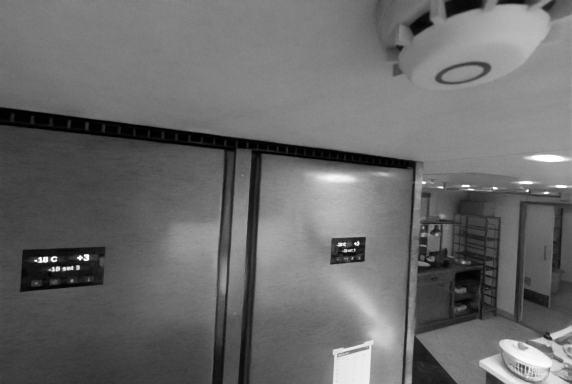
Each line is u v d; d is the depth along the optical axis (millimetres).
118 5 166
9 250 462
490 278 4216
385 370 840
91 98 369
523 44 119
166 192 565
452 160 809
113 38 205
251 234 713
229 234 660
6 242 460
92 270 511
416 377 1782
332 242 745
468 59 130
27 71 283
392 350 851
